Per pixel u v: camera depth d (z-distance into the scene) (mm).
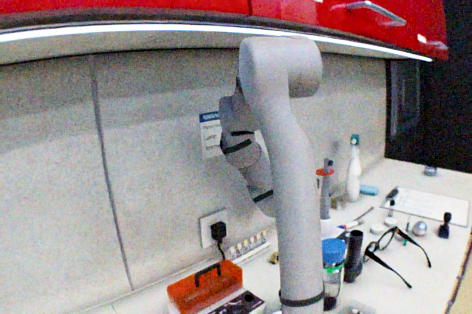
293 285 252
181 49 597
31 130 452
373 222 778
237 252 686
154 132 590
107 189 548
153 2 209
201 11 239
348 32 380
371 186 1000
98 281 559
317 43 634
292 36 268
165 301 576
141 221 601
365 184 1065
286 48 257
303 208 253
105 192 547
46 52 392
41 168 470
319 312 248
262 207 637
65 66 469
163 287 624
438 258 541
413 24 591
